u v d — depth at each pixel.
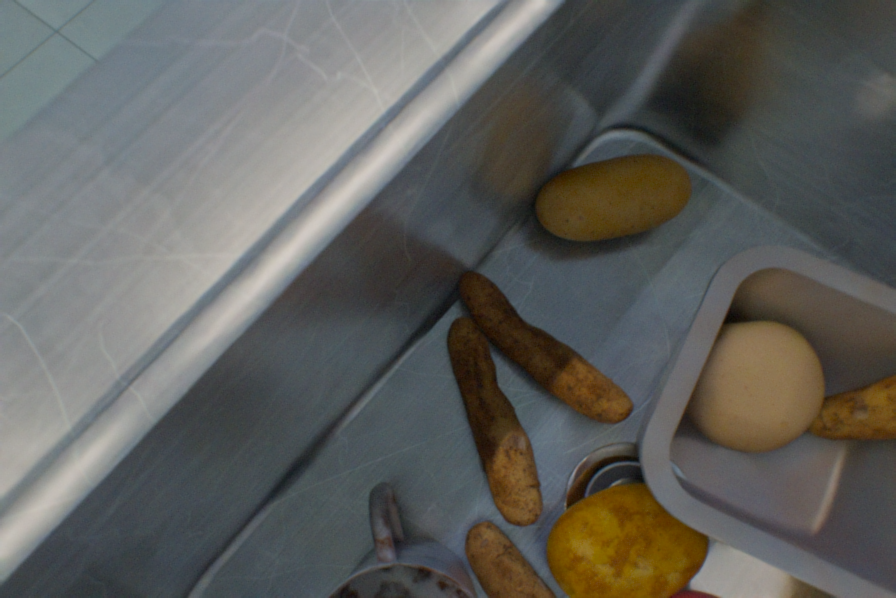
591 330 0.400
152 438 0.150
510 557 0.339
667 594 0.315
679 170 0.383
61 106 0.165
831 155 0.346
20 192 0.158
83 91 0.166
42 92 1.164
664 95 0.389
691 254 0.414
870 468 0.357
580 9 0.195
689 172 0.430
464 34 0.171
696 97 0.376
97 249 0.154
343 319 0.222
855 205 0.366
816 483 0.373
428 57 0.169
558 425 0.384
